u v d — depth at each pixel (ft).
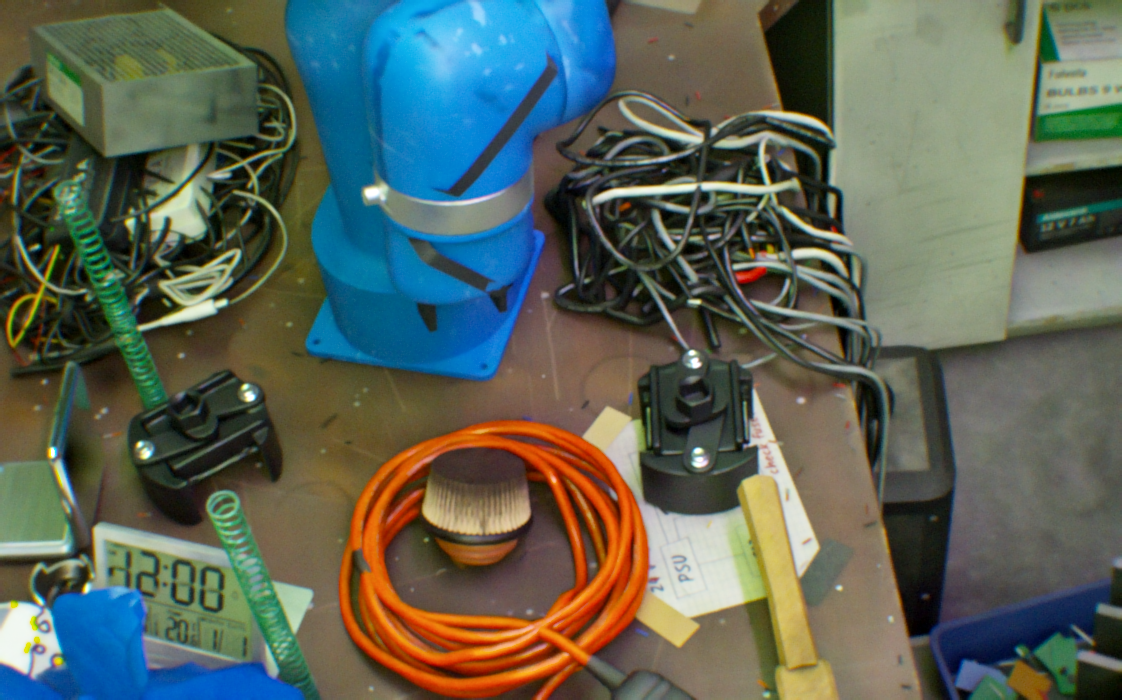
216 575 3.393
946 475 5.652
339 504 3.751
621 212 4.179
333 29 3.349
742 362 3.865
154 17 4.496
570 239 4.007
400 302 3.786
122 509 3.805
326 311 4.065
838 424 3.735
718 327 3.933
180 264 4.028
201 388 3.783
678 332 3.864
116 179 4.102
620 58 4.512
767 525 3.379
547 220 4.190
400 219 2.961
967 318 7.128
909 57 6.072
